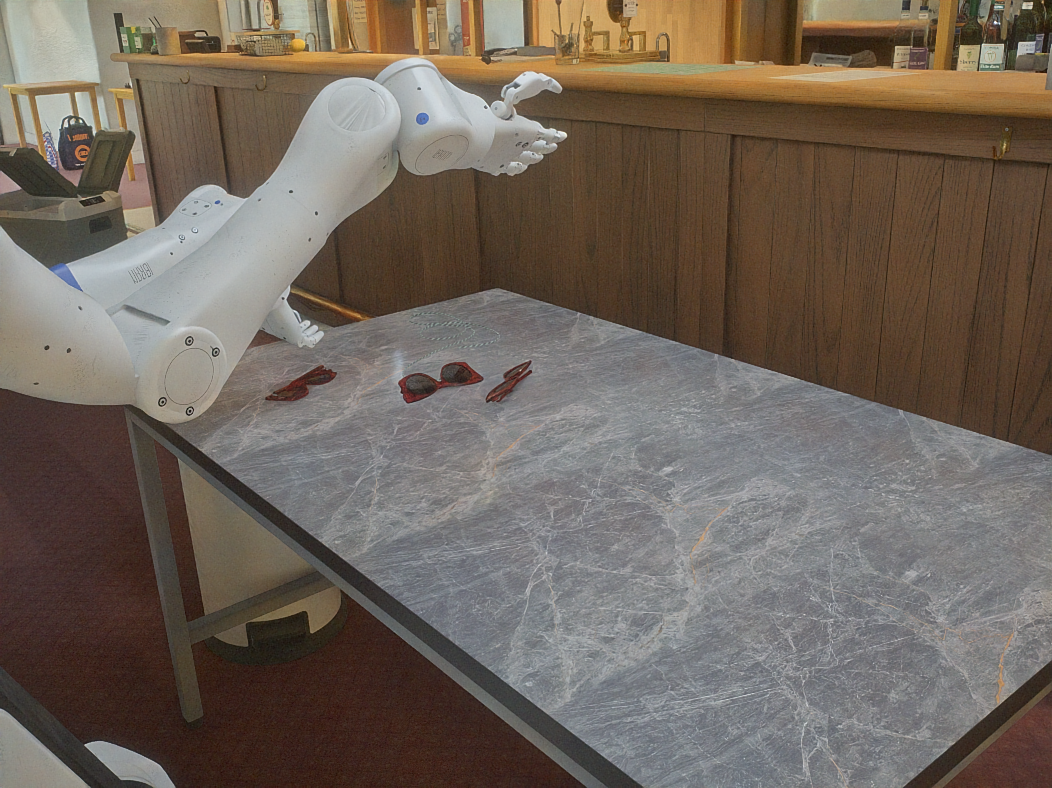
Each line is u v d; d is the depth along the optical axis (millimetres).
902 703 893
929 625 1001
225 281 879
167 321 857
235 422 1553
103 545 2679
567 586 1089
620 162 2852
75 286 1135
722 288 2664
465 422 1522
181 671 1928
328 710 2020
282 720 1996
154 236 1238
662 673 944
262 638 2138
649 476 1331
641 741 859
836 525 1193
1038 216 2008
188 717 1964
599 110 2838
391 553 1167
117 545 2676
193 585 2476
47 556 2634
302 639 2226
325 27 6755
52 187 4958
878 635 988
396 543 1188
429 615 1046
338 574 1182
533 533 1199
